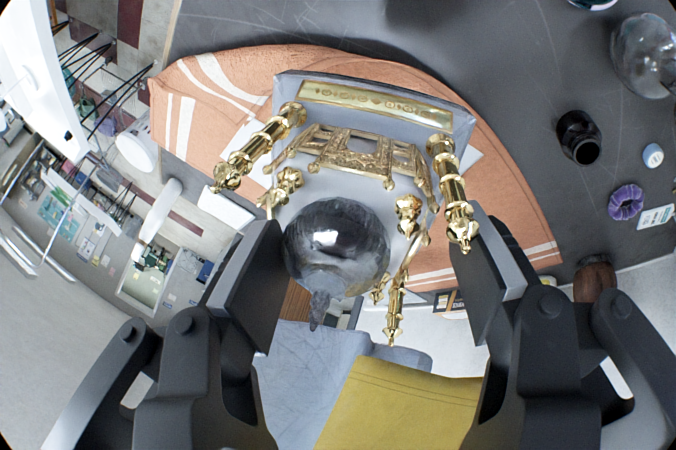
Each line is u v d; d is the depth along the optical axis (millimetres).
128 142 1172
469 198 378
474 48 185
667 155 116
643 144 140
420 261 614
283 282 79
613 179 212
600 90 138
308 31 222
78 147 811
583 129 168
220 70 246
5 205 2276
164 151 509
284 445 288
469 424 143
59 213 3660
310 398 341
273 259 74
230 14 206
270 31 227
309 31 222
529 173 291
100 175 2793
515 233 408
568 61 139
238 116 356
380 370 174
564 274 467
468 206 55
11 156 2425
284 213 86
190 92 297
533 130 234
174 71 255
